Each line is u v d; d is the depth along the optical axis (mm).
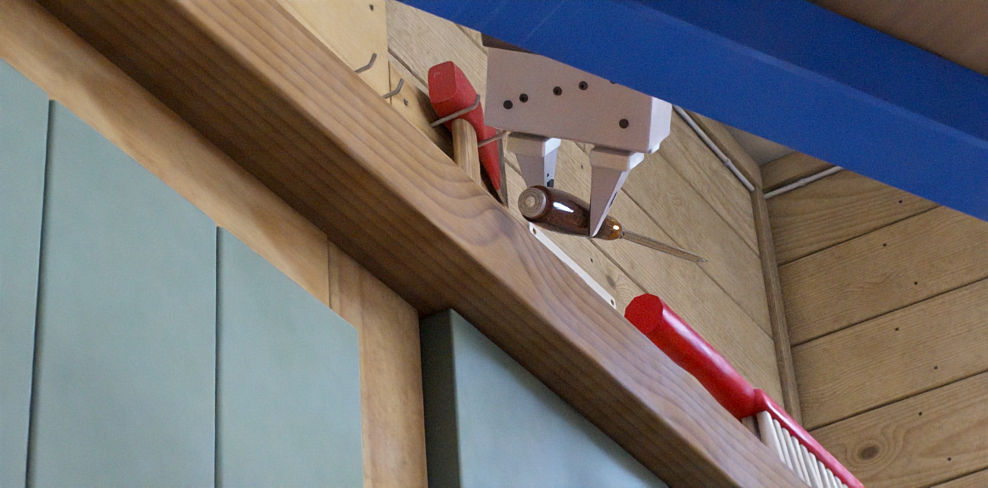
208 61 813
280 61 838
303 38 862
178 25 796
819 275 3318
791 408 3192
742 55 601
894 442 3116
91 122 783
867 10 638
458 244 922
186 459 732
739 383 1231
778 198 3426
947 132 636
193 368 755
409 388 924
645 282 2885
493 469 934
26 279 690
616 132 1397
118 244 742
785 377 3222
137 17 791
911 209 3284
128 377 720
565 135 1412
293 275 872
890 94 627
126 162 764
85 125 750
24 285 688
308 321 836
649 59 600
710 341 3023
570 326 993
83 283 716
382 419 894
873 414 3155
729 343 3089
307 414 811
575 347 993
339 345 850
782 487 1167
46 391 679
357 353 861
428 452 922
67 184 728
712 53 599
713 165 3306
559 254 2649
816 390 3226
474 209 947
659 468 1090
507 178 2606
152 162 810
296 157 864
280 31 847
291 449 793
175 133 831
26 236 698
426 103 2404
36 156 718
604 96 1394
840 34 629
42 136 725
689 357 1192
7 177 700
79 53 792
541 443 985
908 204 3291
